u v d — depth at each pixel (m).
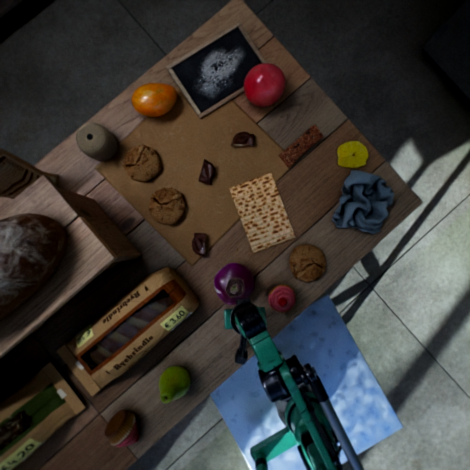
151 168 0.685
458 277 1.534
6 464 0.584
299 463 0.828
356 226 0.701
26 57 1.541
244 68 0.720
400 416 1.499
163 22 1.563
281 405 0.789
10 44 1.543
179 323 0.628
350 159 0.711
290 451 0.828
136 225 0.704
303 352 0.841
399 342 1.514
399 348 1.513
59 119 1.531
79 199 0.613
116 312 0.601
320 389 0.408
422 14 1.590
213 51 0.721
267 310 0.701
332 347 0.843
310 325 0.844
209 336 0.696
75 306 0.693
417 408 1.502
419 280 1.530
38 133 1.526
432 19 1.590
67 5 1.557
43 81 1.538
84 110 1.535
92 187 0.706
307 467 0.605
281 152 0.717
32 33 1.547
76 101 1.537
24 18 1.550
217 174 0.712
